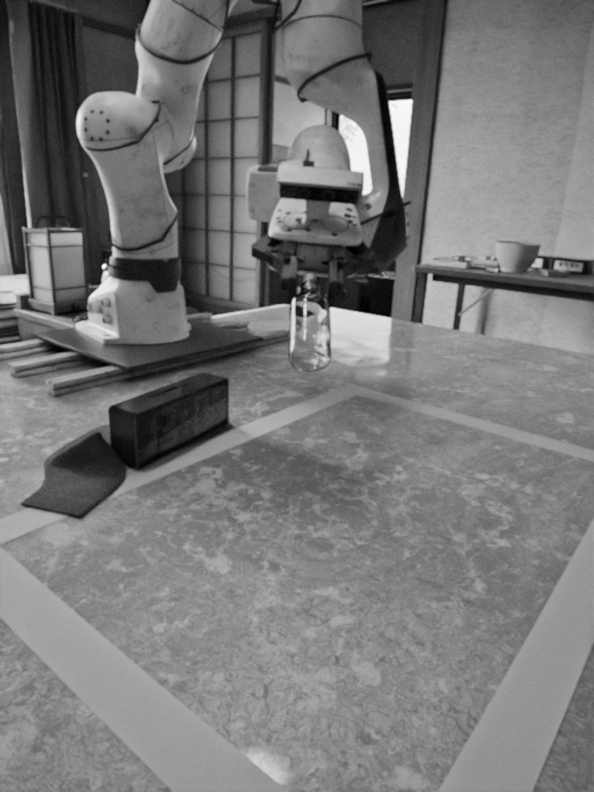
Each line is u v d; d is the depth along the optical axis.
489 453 0.627
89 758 0.264
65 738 0.273
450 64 2.345
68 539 0.437
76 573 0.397
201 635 0.346
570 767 0.268
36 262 1.707
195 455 0.592
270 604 0.376
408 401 0.786
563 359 1.057
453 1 2.275
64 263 1.702
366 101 0.724
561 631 0.359
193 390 0.607
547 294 1.879
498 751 0.276
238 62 3.075
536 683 0.318
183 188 3.559
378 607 0.377
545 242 2.279
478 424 0.711
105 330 0.971
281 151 4.088
